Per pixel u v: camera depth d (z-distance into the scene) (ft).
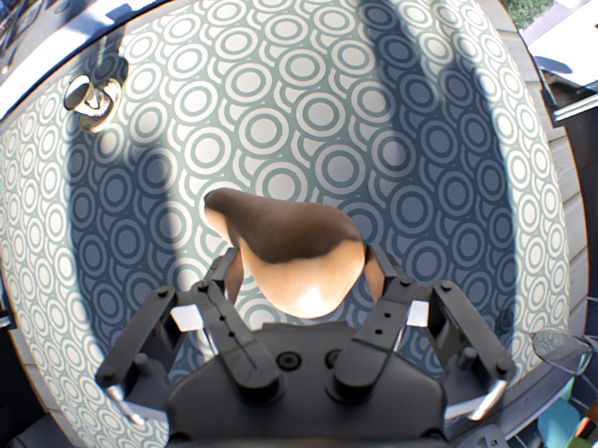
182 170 1.240
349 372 0.193
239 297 1.245
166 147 1.238
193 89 1.242
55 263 1.216
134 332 0.256
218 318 0.271
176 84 1.240
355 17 1.264
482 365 0.198
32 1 1.012
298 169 1.253
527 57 1.301
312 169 1.254
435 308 0.327
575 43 2.140
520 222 1.283
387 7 1.269
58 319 1.213
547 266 1.290
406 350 1.263
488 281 1.275
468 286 1.272
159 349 0.274
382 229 1.261
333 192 1.256
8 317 1.156
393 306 0.282
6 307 1.196
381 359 0.203
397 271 0.410
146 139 1.236
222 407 0.183
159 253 1.236
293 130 1.253
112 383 0.181
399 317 0.263
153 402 0.193
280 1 1.254
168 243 1.237
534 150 1.289
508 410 1.288
